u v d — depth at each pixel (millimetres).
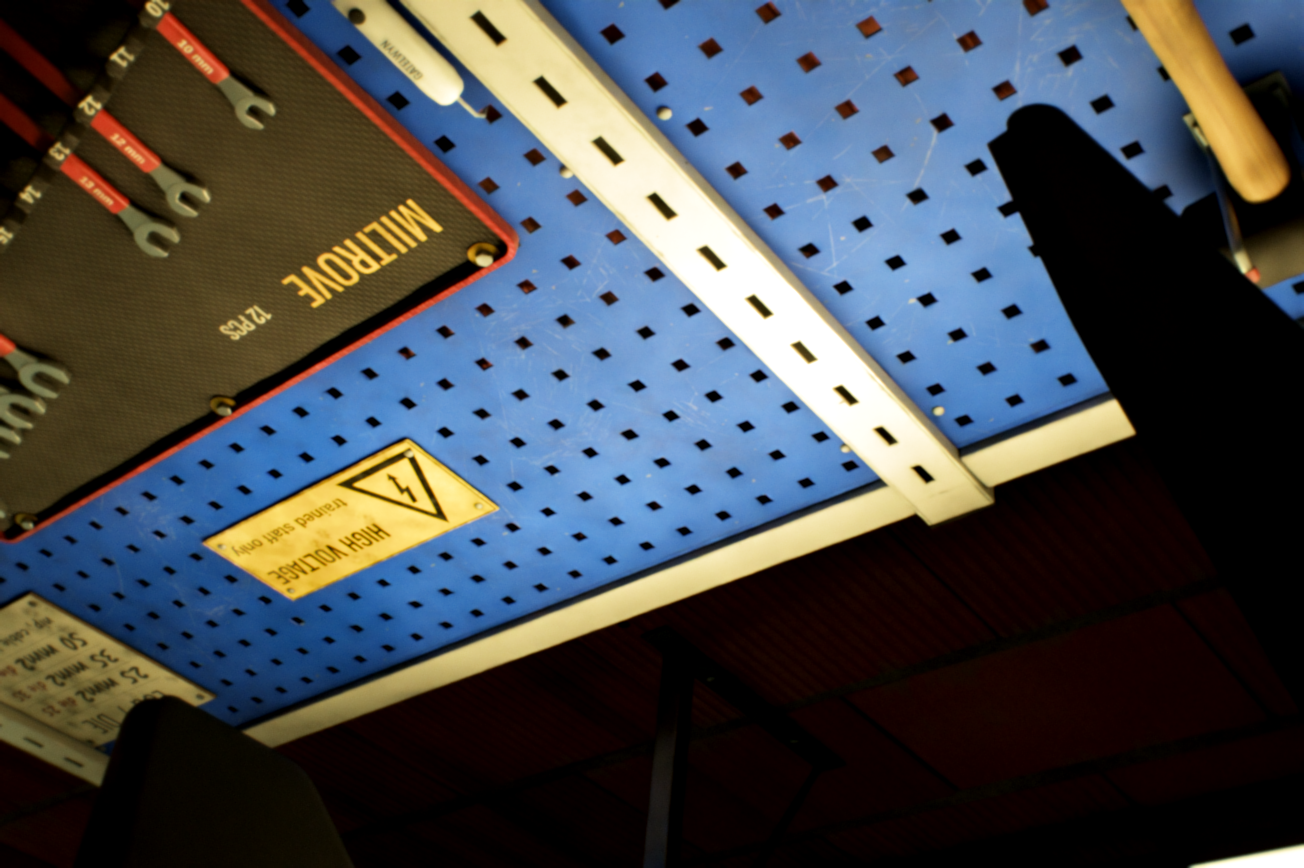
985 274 943
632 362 975
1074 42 750
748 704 1398
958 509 1044
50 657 1374
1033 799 1505
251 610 1277
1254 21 730
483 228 889
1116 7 732
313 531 1167
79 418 1080
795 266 892
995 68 767
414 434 1060
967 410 978
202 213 904
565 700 1441
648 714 1446
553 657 1379
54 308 987
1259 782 1424
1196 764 1408
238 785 84
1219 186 762
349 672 1346
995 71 769
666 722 1284
